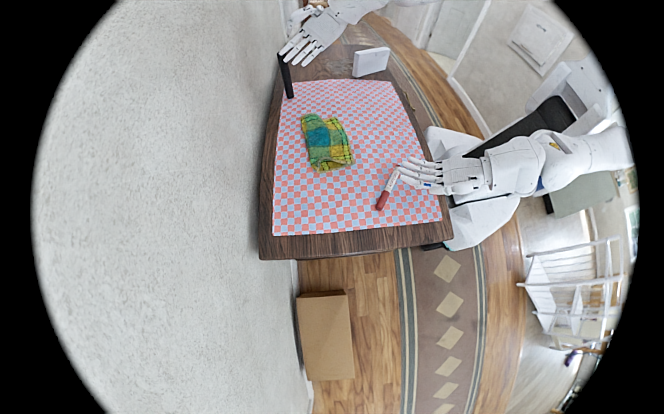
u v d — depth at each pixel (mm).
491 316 733
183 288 149
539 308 621
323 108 465
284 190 387
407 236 363
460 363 650
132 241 89
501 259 843
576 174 106
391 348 714
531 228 909
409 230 367
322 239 359
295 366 513
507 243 875
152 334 82
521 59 458
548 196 925
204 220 215
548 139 140
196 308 162
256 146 438
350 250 354
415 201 386
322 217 371
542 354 525
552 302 646
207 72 180
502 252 857
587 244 292
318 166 389
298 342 643
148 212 113
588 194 423
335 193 387
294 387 428
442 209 383
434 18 1117
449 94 1297
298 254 349
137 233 96
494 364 610
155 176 122
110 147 60
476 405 496
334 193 387
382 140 434
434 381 625
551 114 184
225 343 196
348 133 435
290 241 356
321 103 472
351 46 621
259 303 364
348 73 531
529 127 270
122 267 72
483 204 541
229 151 293
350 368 546
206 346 153
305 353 565
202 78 173
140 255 96
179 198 163
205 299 185
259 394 220
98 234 52
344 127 439
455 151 526
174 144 148
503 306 746
